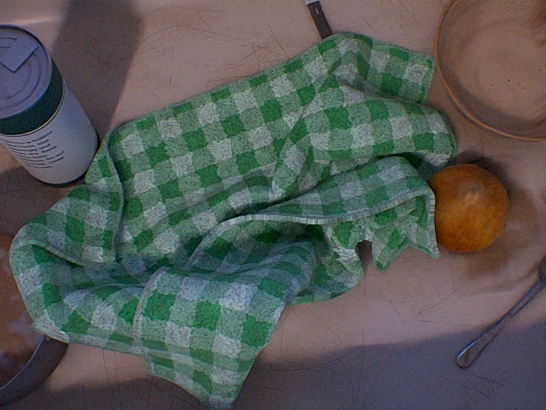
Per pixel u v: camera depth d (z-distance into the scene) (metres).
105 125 0.727
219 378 0.592
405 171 0.664
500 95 0.724
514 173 0.715
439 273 0.693
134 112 0.730
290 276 0.590
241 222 0.643
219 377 0.591
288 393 0.669
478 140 0.722
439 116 0.709
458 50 0.723
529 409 0.664
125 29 0.750
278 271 0.591
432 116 0.705
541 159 0.718
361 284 0.691
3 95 0.557
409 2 0.756
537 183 0.712
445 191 0.657
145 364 0.675
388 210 0.652
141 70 0.740
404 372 0.673
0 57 0.564
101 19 0.750
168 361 0.613
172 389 0.670
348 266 0.664
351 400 0.667
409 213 0.658
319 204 0.663
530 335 0.680
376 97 0.692
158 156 0.715
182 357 0.596
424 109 0.706
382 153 0.691
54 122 0.595
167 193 0.704
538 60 0.731
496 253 0.696
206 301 0.564
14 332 0.677
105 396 0.669
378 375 0.672
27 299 0.607
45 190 0.713
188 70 0.740
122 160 0.714
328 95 0.683
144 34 0.749
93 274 0.650
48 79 0.556
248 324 0.555
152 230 0.686
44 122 0.584
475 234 0.652
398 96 0.728
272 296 0.562
